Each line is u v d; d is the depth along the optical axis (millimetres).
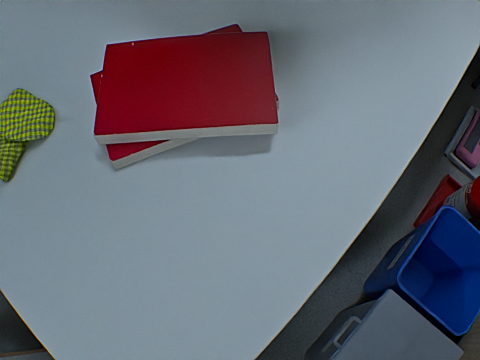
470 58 426
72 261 340
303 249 346
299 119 391
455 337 849
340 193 364
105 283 334
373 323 749
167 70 374
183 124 353
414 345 728
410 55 423
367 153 378
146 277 336
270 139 383
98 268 338
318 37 428
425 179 1303
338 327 966
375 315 755
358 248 1222
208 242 348
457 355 713
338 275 1192
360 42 427
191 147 380
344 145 381
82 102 399
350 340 739
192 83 368
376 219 1255
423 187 1293
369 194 364
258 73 372
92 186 366
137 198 362
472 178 1289
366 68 414
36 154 378
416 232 980
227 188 366
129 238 349
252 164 374
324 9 445
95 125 353
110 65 377
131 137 357
